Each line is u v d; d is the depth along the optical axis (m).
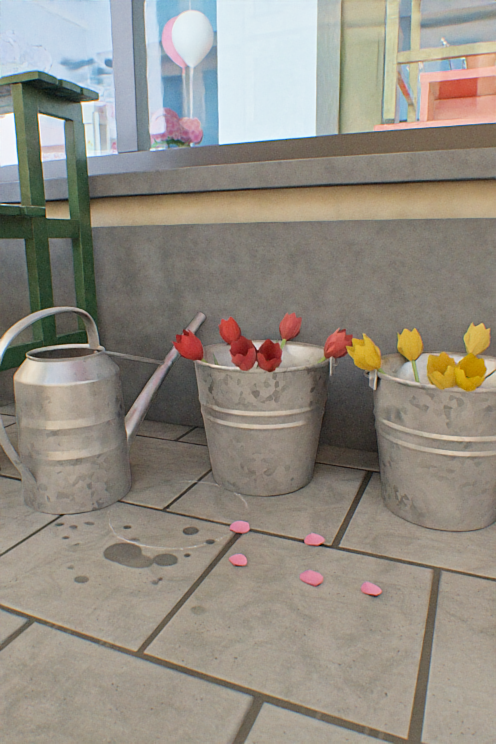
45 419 0.891
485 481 0.827
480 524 0.859
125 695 0.550
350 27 1.676
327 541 0.839
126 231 1.319
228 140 1.598
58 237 1.211
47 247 1.178
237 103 1.562
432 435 0.812
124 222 1.339
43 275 1.175
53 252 1.422
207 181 1.186
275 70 1.499
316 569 0.767
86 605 0.691
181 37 3.406
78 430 0.901
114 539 0.848
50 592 0.717
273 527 0.883
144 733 0.505
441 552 0.804
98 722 0.517
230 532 0.867
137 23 1.375
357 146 1.211
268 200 1.182
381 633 0.637
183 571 0.764
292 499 0.978
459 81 1.410
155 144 1.791
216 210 1.235
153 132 1.727
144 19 1.401
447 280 1.054
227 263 1.232
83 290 1.306
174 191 1.223
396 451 0.870
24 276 1.480
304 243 1.151
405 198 1.070
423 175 1.012
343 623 0.656
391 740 0.497
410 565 0.772
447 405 0.788
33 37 5.881
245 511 0.936
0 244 1.490
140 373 1.395
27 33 5.798
